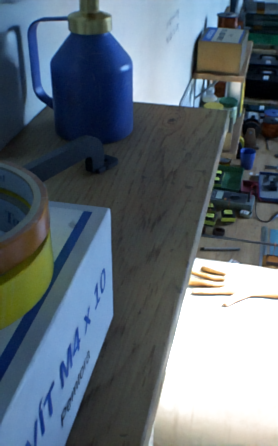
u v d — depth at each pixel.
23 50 0.537
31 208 0.222
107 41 0.493
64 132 0.524
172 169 0.485
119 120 0.519
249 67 3.351
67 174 0.474
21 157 0.501
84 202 0.436
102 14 0.487
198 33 1.824
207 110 0.603
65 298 0.226
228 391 1.220
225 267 1.553
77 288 0.241
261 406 1.222
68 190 0.451
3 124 0.516
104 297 0.296
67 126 0.518
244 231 2.159
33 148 0.517
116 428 0.261
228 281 1.471
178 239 0.394
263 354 1.277
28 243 0.211
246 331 1.340
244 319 1.375
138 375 0.289
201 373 1.227
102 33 0.487
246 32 1.843
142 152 0.513
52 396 0.224
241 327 1.351
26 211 0.243
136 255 0.377
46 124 0.565
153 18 1.104
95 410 0.270
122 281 0.354
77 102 0.500
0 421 0.175
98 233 0.267
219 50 1.749
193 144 0.529
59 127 0.528
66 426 0.251
